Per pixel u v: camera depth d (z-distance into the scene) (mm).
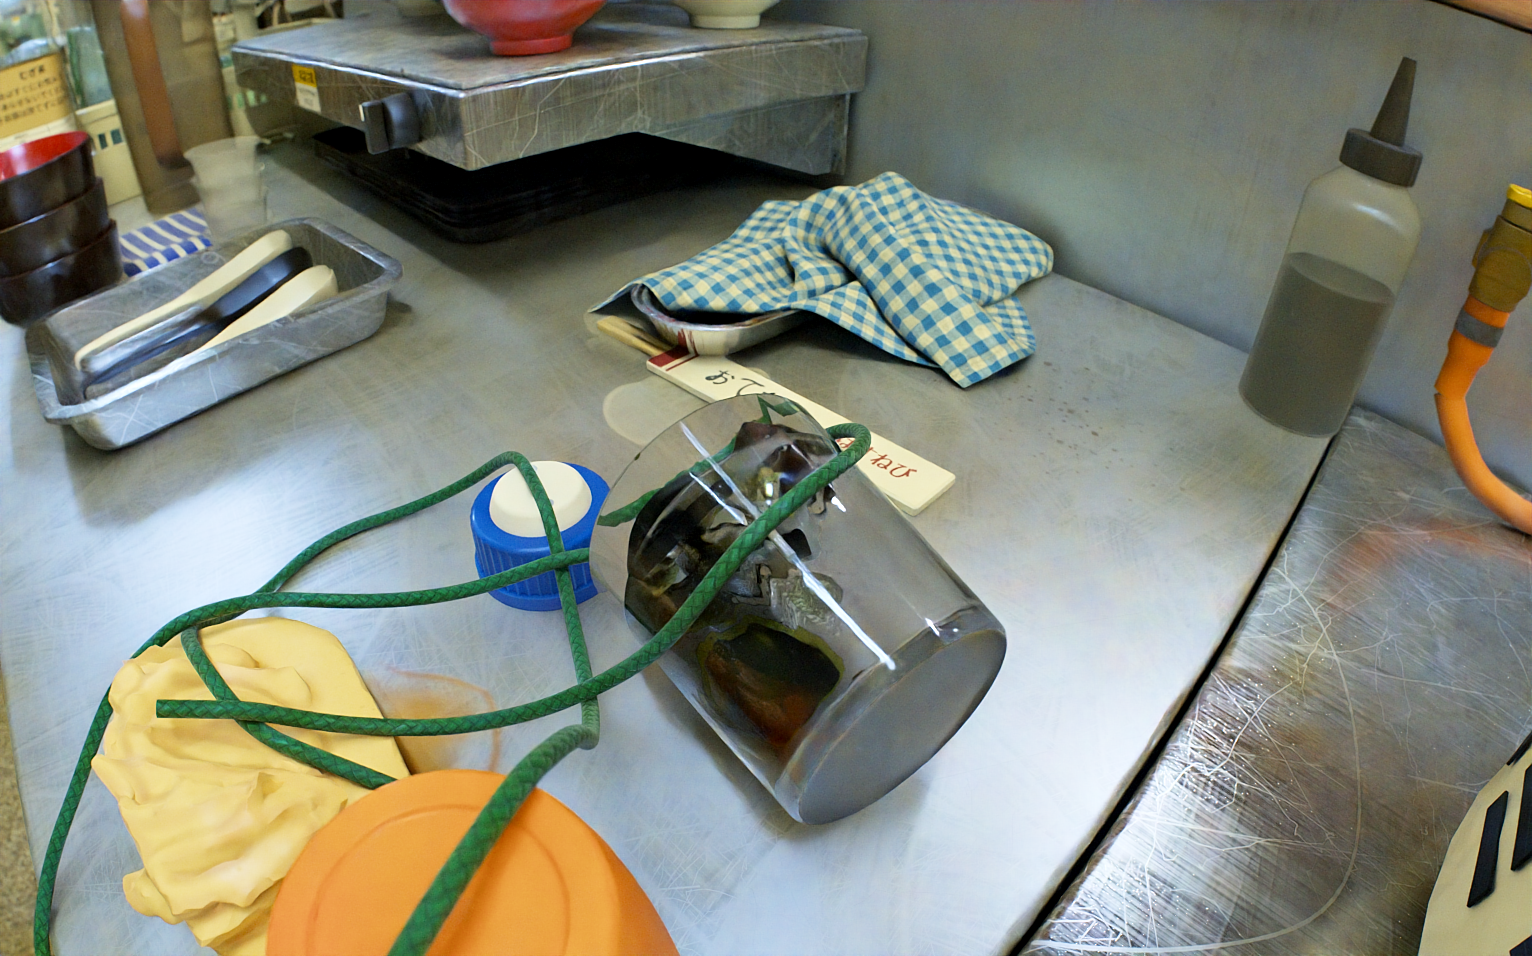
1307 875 191
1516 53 273
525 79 381
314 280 416
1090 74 448
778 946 183
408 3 659
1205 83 401
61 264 398
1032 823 210
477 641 256
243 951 143
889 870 199
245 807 147
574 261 504
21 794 191
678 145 664
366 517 296
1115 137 456
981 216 513
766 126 553
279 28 1060
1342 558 298
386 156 658
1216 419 380
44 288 396
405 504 301
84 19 2911
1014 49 476
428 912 94
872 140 590
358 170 606
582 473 286
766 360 406
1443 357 364
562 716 235
